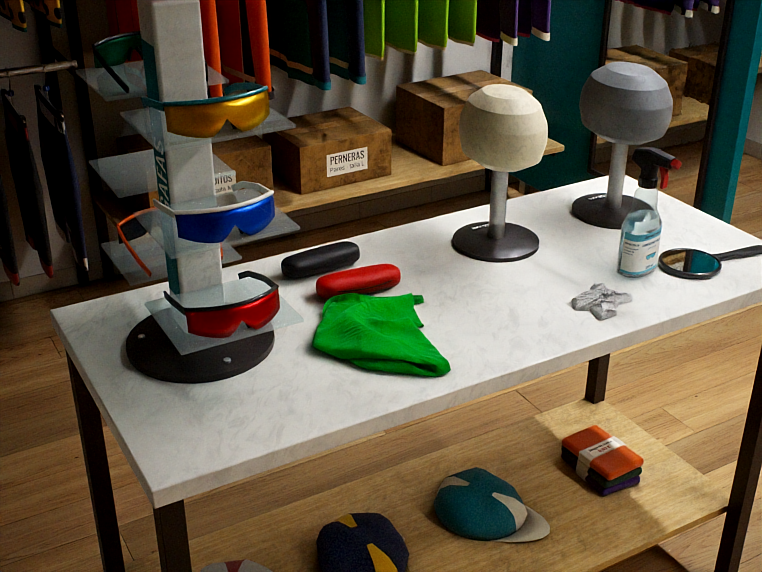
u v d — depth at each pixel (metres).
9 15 2.712
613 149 2.040
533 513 2.161
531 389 2.982
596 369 2.490
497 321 1.710
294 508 2.185
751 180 4.427
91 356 1.609
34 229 2.970
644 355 3.150
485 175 4.298
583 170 3.886
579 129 3.850
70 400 2.928
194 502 2.533
